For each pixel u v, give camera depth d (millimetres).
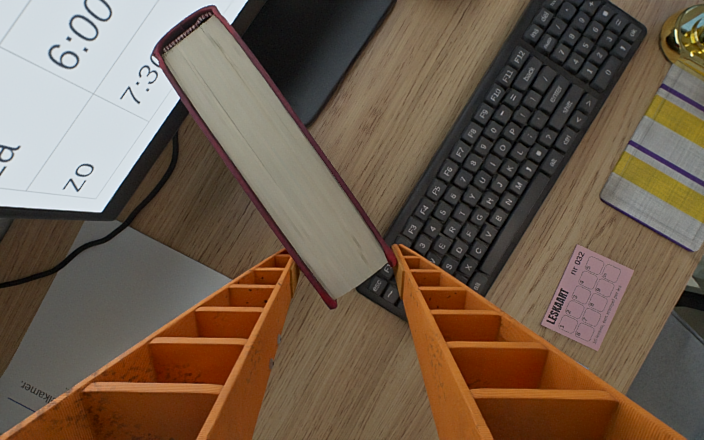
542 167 339
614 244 357
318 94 349
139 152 226
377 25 351
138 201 359
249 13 241
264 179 139
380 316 356
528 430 65
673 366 620
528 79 337
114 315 354
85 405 65
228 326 96
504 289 356
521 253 357
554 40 338
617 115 360
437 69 361
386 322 356
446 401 73
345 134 360
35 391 352
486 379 81
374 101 361
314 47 350
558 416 64
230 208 358
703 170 356
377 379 355
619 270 356
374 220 358
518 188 338
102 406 65
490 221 337
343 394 354
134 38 174
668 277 356
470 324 95
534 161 341
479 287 337
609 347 355
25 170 164
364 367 355
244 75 140
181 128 360
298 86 349
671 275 356
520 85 337
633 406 60
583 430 65
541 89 338
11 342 356
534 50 343
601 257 356
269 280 127
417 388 354
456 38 362
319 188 139
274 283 128
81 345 353
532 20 342
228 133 140
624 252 357
